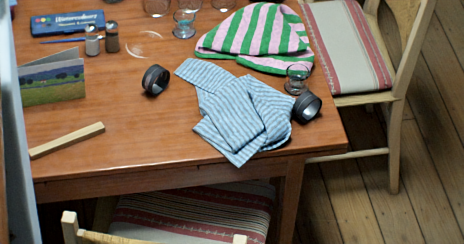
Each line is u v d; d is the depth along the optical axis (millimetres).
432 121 3547
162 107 2497
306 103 2438
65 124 2444
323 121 2489
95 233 2185
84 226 3170
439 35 3859
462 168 3404
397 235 3201
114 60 2601
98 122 2431
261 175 2497
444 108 3594
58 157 2372
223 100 2472
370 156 3423
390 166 3210
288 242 2716
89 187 2411
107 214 2636
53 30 2643
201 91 2533
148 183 2440
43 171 2341
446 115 3571
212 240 2546
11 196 1889
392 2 3059
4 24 1791
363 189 3324
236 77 2579
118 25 2693
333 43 3061
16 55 2599
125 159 2378
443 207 3285
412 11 2893
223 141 2418
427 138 3491
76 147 2396
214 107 2460
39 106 2480
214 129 2439
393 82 2979
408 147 3459
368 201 3291
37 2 2744
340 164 3393
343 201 3286
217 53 2621
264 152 2415
